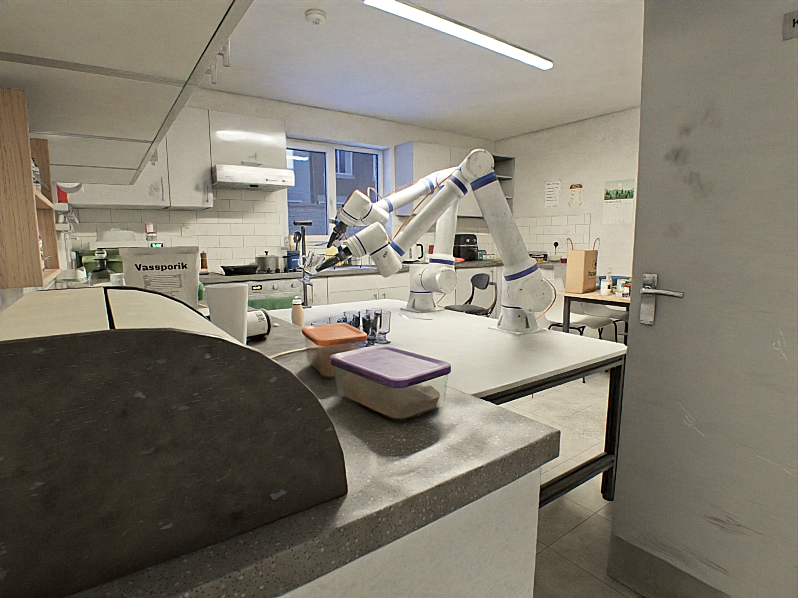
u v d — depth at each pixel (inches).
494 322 92.27
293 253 148.75
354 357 26.38
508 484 19.38
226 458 13.27
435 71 122.11
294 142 155.93
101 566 11.48
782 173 38.21
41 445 10.43
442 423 22.43
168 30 20.44
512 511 19.79
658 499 50.15
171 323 14.17
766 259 39.86
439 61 115.10
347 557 14.49
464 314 102.51
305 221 111.52
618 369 69.96
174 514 12.51
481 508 18.42
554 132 182.56
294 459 14.65
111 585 11.56
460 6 87.14
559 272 164.43
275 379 13.95
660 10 45.14
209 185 124.92
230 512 13.52
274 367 13.88
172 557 12.59
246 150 129.94
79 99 29.80
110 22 19.39
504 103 151.37
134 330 11.46
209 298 34.78
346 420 22.91
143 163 55.29
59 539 10.83
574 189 177.48
